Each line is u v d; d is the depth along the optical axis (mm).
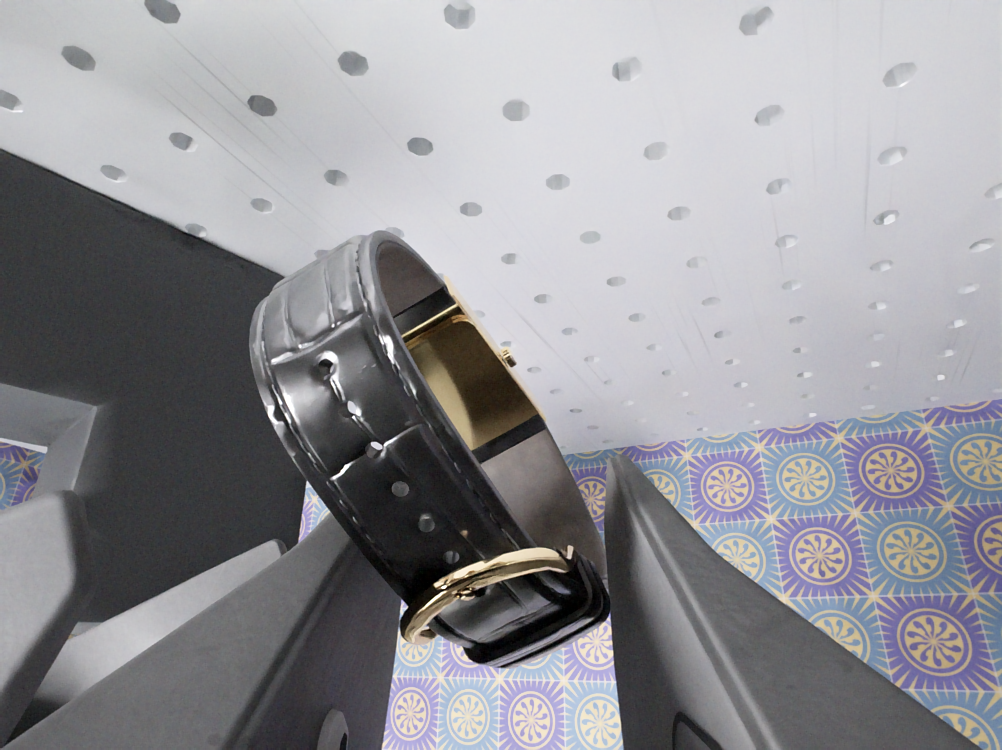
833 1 234
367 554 65
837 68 260
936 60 256
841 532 584
